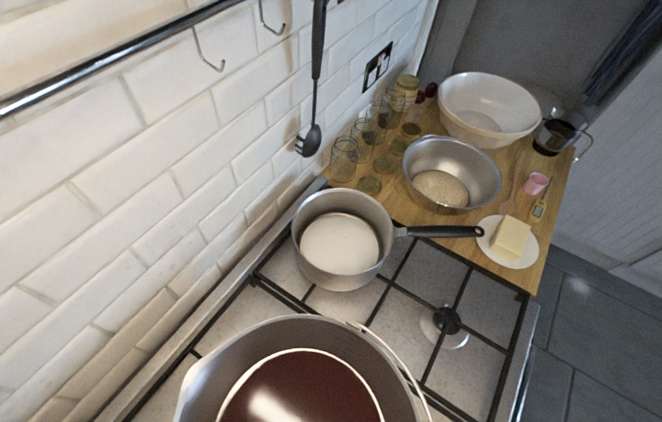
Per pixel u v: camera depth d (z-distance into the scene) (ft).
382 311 2.262
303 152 2.107
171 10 1.067
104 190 1.178
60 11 0.829
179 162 1.440
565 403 4.607
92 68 0.826
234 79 1.468
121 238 1.354
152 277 1.648
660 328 5.304
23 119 0.881
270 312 2.221
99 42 0.933
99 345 1.555
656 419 4.541
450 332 2.125
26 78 0.832
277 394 1.672
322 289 2.335
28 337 1.209
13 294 1.079
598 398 4.662
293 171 2.462
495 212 2.776
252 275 2.351
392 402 1.536
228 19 1.294
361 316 2.234
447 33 5.711
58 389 1.468
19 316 1.133
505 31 5.732
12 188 0.925
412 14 3.016
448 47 5.860
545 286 5.648
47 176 0.989
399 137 3.279
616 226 5.060
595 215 5.130
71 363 1.456
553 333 5.177
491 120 3.213
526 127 2.962
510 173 3.056
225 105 1.497
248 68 1.514
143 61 1.086
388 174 2.967
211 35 1.249
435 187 2.693
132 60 1.041
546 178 2.838
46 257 1.118
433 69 6.287
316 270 2.007
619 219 4.959
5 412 1.280
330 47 2.072
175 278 1.838
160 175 1.388
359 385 1.713
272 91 1.774
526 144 3.307
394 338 2.159
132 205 1.319
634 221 4.853
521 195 2.902
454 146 2.802
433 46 5.961
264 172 2.099
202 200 1.693
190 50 1.200
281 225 2.444
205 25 1.216
